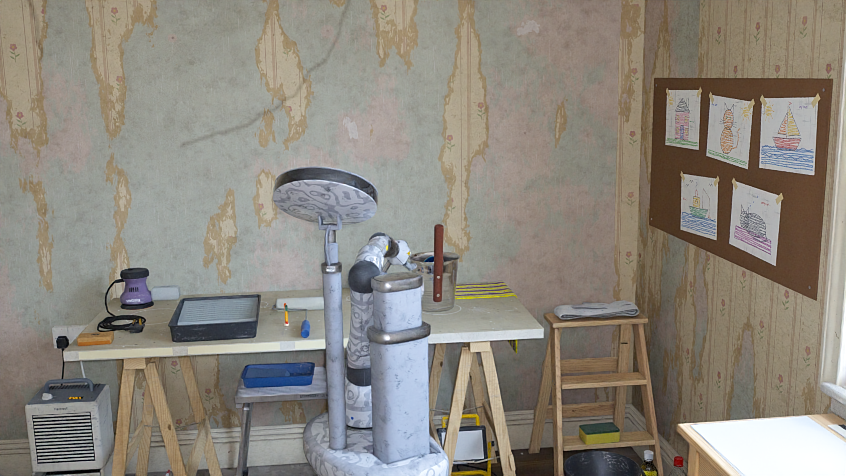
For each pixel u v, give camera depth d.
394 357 2.326
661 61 3.382
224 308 3.127
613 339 3.801
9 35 3.269
